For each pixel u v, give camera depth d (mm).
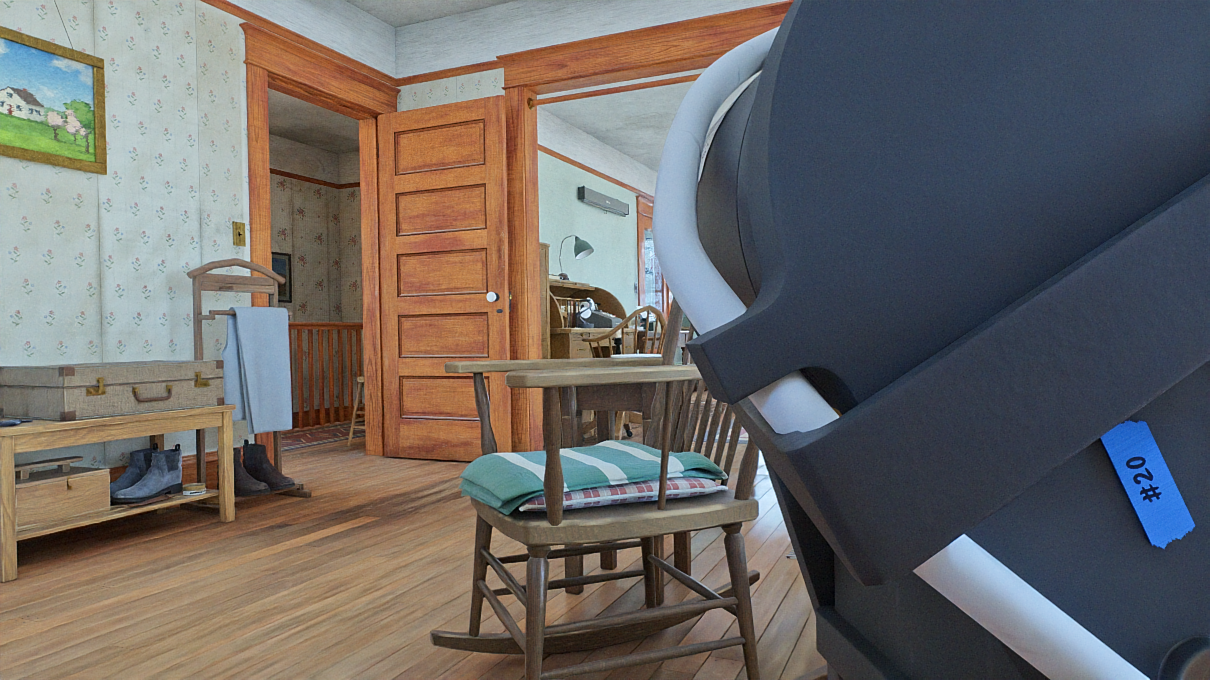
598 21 4155
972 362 73
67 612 2027
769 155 78
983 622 75
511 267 4382
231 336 3250
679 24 3923
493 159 4228
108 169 3083
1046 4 81
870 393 79
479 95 4471
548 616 1940
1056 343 75
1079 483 82
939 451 72
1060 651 73
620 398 2043
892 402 72
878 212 79
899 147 79
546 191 6488
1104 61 81
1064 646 73
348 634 1844
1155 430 82
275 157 7128
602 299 6267
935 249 80
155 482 2911
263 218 3759
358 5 4389
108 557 2542
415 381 4486
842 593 152
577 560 2095
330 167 7768
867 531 71
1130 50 82
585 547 1715
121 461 3120
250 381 3256
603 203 7388
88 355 3004
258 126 3737
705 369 82
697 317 87
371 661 1687
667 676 1589
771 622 1875
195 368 2882
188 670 1656
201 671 1650
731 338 78
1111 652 75
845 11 79
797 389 79
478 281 4292
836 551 80
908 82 79
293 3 3972
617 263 7885
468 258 4316
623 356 1989
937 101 80
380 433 4623
